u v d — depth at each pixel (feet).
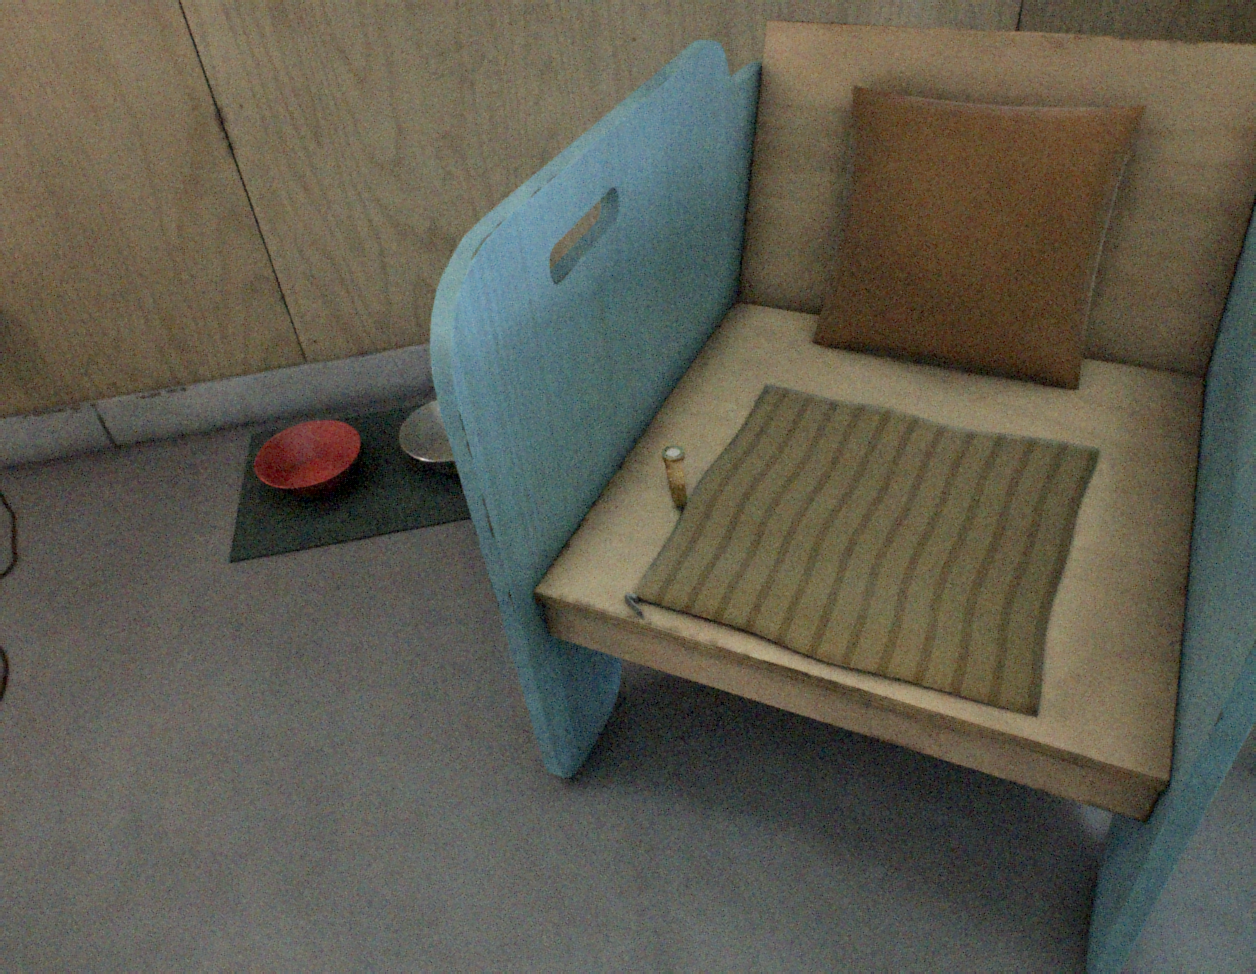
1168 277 3.715
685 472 3.598
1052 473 3.407
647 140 3.287
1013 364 3.766
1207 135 3.524
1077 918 3.374
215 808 3.996
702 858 3.654
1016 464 3.457
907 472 3.476
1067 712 2.720
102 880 3.806
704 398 3.914
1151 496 3.298
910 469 3.486
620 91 5.105
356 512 5.231
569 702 3.721
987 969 3.279
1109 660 2.833
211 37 4.637
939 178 3.689
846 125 4.025
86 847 3.917
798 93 4.064
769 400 3.847
